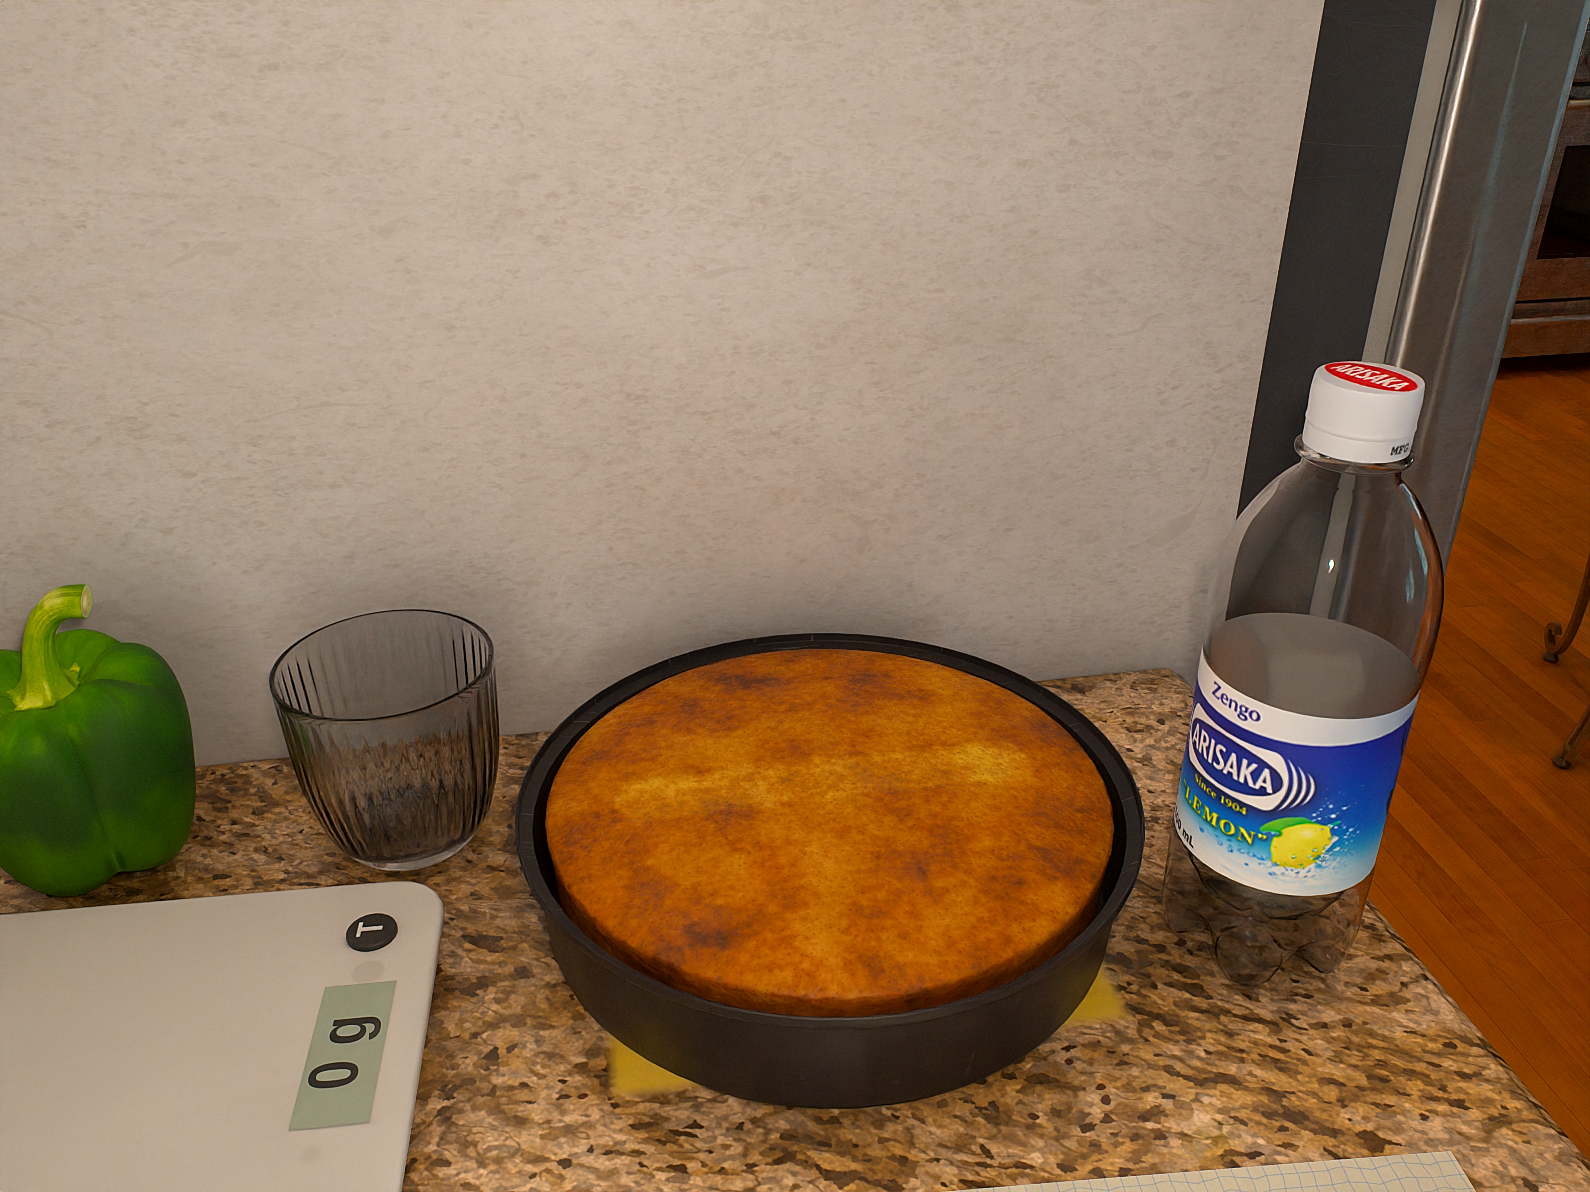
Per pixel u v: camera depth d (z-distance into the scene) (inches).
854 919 16.96
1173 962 19.17
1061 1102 16.96
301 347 20.48
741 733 20.66
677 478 22.66
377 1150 15.49
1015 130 20.92
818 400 22.46
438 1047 17.79
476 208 19.99
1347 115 23.51
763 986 16.13
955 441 23.29
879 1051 16.23
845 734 20.59
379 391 21.02
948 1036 16.39
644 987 16.23
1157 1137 16.48
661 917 17.09
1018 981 16.15
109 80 18.32
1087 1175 15.99
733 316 21.50
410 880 20.79
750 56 19.69
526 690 24.07
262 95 18.75
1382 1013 18.29
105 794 18.88
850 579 24.22
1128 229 22.03
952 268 21.79
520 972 19.02
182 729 19.91
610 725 21.10
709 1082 16.95
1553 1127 16.78
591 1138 16.48
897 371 22.47
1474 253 25.26
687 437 22.34
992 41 20.22
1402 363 26.16
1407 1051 17.69
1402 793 82.06
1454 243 25.08
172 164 18.95
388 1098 16.16
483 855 21.33
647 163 20.14
